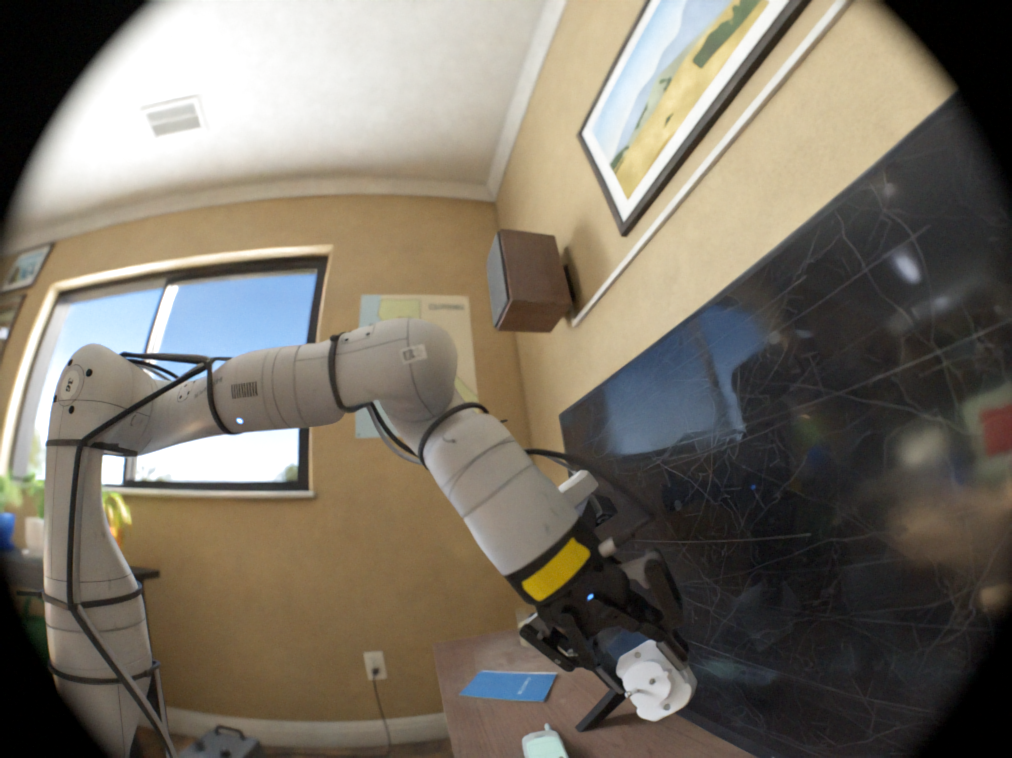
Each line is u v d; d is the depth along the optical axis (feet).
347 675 3.014
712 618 0.816
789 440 0.641
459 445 0.764
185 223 4.118
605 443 1.435
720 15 1.047
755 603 0.682
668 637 0.670
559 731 1.082
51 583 0.306
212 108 2.951
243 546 3.162
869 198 0.387
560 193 3.448
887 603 0.362
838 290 0.499
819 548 0.539
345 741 2.621
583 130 2.745
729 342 0.807
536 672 1.705
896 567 0.363
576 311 3.309
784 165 1.114
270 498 3.464
